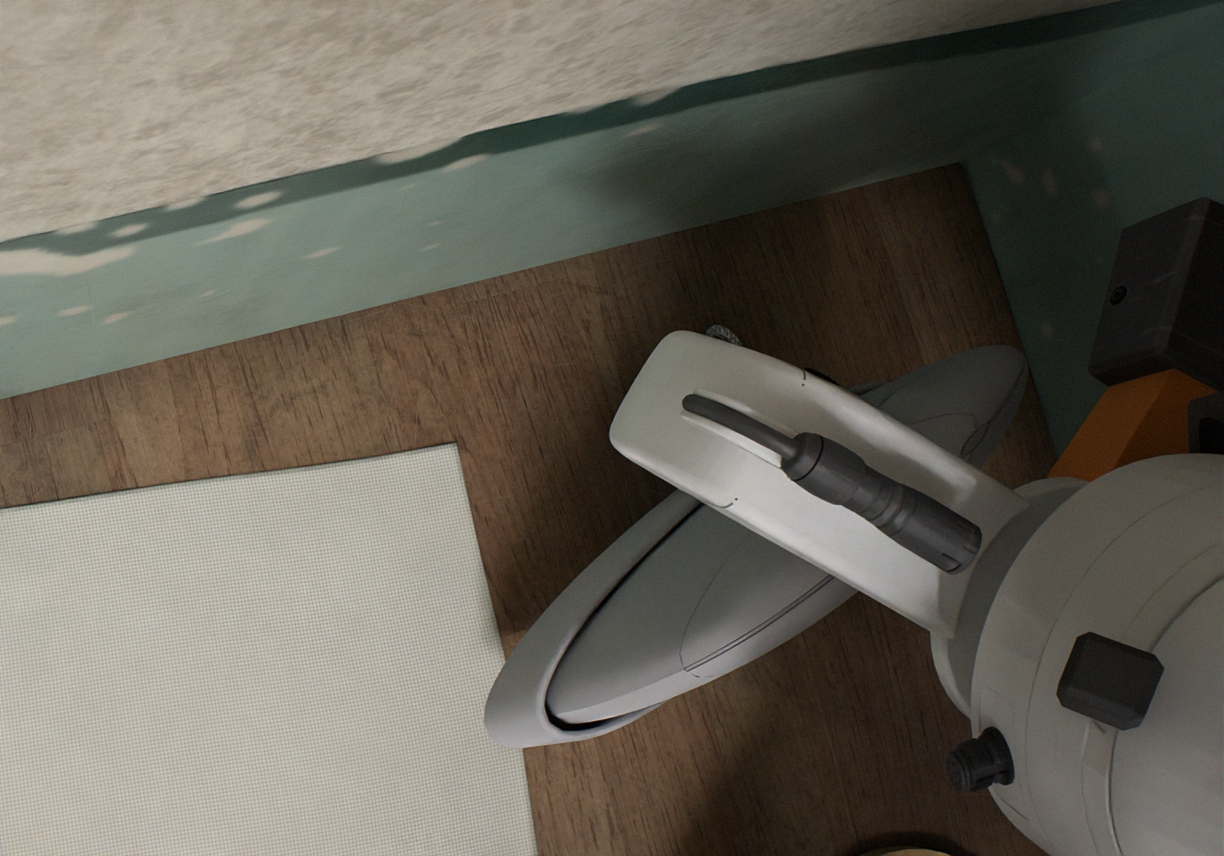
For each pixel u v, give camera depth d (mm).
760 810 549
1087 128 539
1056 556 204
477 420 571
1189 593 171
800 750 556
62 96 235
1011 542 250
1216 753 160
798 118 425
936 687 569
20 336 432
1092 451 250
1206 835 161
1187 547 178
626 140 390
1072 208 560
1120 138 522
